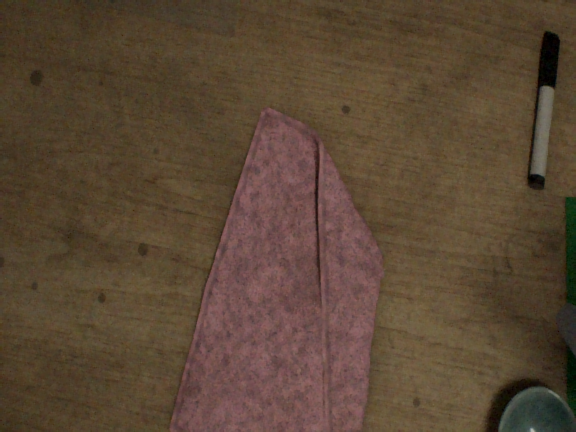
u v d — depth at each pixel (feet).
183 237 3.688
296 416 3.533
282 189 3.705
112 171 3.733
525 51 3.820
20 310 3.637
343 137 3.757
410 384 3.592
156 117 3.771
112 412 3.572
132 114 3.773
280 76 3.800
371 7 3.851
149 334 3.623
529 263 3.671
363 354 3.550
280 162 3.720
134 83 3.795
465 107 3.779
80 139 3.755
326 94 3.787
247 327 3.585
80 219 3.700
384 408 3.576
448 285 3.656
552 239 3.687
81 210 3.706
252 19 3.841
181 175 3.730
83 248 3.680
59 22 3.841
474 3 3.855
